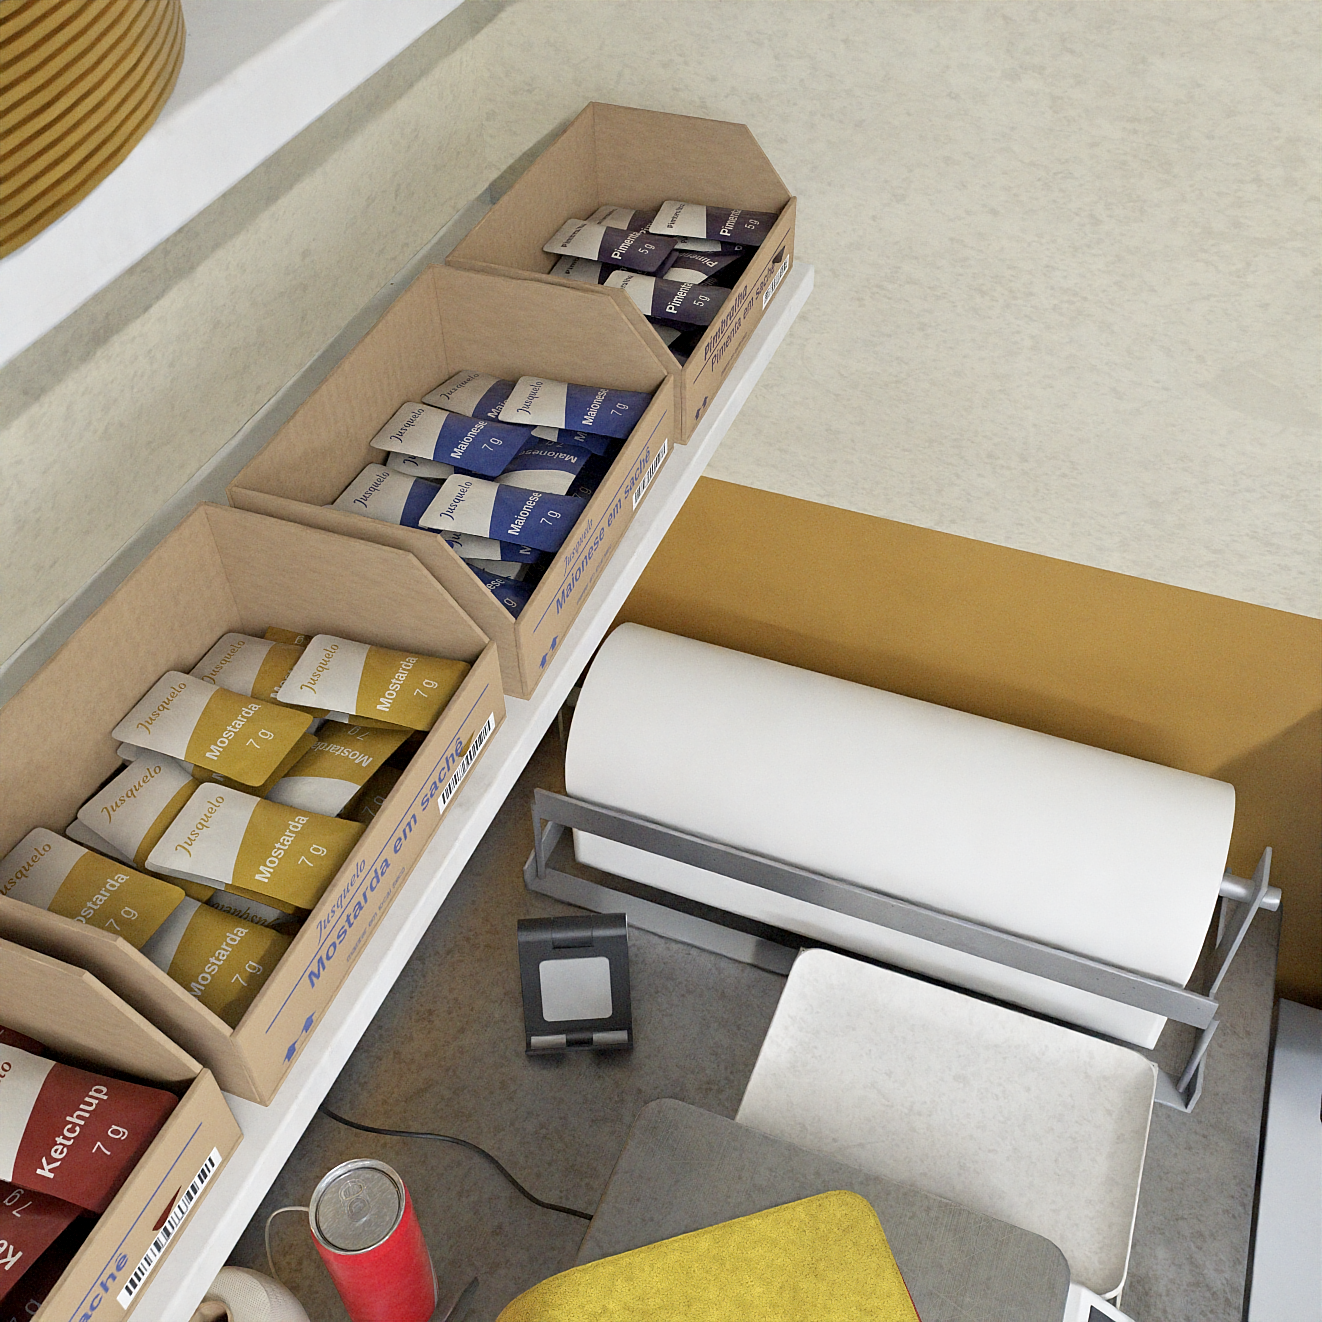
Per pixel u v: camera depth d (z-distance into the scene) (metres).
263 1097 0.470
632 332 0.683
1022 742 0.962
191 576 0.574
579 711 1.010
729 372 0.774
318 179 0.760
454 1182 0.948
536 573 0.647
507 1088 0.994
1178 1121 0.969
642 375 0.699
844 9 0.775
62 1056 0.474
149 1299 0.433
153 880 0.495
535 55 0.865
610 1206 0.818
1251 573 0.924
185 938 0.485
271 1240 0.923
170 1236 0.439
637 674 1.011
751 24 0.801
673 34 0.822
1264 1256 1.023
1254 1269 1.016
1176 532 0.924
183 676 0.566
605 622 0.653
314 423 0.626
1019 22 0.746
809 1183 0.825
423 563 0.565
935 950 1.001
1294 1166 1.069
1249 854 1.101
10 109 0.201
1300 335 0.803
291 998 0.471
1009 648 1.049
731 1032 1.022
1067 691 1.057
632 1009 1.036
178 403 0.697
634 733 0.998
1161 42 0.726
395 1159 0.960
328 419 0.637
